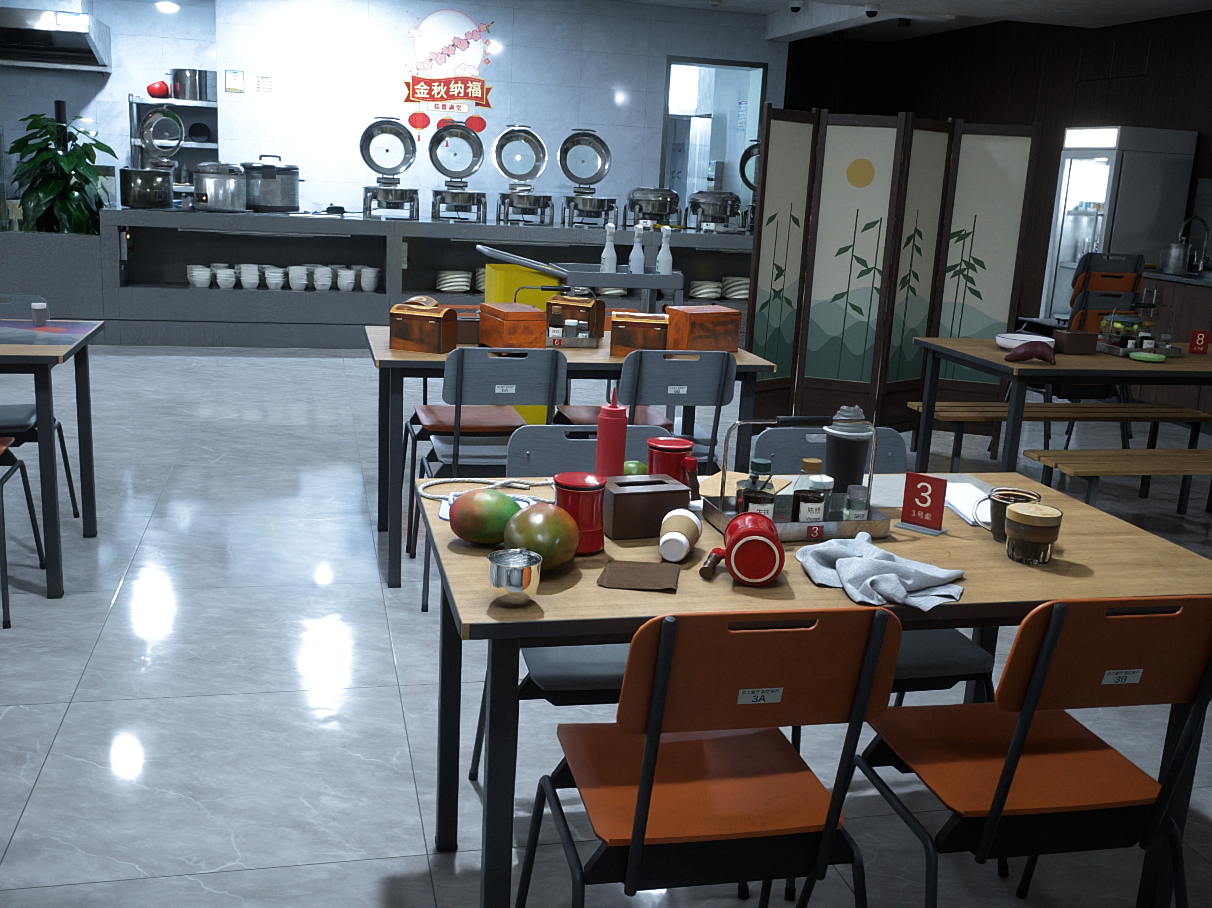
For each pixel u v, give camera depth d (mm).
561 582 1747
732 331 4123
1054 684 1652
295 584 3818
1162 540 2128
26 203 8154
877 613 1511
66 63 10698
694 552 1919
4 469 4965
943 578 1806
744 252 9402
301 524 4441
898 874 2386
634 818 1591
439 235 8485
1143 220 7903
